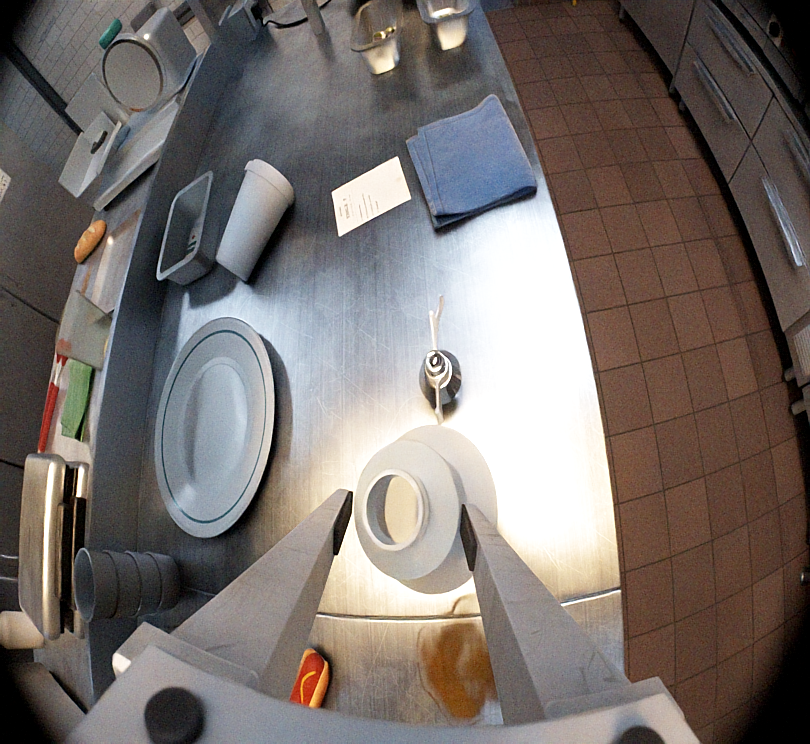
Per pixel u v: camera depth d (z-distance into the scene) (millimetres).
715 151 1077
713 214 1153
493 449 354
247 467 418
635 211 1280
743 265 1048
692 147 1269
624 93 1471
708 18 821
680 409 1019
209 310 539
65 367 698
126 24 1582
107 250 743
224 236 479
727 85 873
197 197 598
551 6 1837
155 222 577
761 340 946
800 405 750
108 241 748
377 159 522
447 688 293
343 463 396
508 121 450
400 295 438
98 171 720
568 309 371
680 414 1014
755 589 718
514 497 333
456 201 439
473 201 436
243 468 422
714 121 1029
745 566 763
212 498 424
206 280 564
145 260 549
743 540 795
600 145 1421
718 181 1180
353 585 352
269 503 408
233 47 850
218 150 693
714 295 1071
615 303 1206
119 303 485
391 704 301
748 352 961
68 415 607
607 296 1224
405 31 625
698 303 1089
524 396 360
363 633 333
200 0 592
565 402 344
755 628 671
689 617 803
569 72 1609
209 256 549
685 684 729
